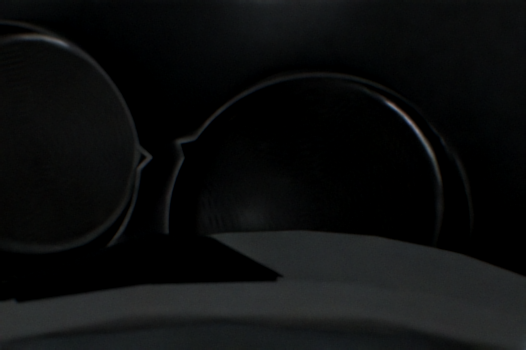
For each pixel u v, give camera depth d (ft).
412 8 0.851
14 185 0.882
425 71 0.861
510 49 0.856
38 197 0.884
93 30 0.858
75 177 0.880
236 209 0.884
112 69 0.804
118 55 0.862
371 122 0.867
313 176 0.877
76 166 0.878
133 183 0.880
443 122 0.869
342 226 0.885
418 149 0.871
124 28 0.857
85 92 0.866
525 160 0.874
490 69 0.860
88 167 0.878
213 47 0.859
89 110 0.869
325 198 0.881
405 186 0.878
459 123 0.869
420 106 0.866
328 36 0.856
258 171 0.877
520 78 0.861
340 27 0.854
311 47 0.858
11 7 0.855
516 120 0.868
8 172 0.880
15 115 0.870
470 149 0.873
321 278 0.265
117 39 0.859
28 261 0.887
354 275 0.269
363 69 0.861
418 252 0.296
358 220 0.884
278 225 0.886
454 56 0.858
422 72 0.861
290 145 0.872
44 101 0.868
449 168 0.861
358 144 0.871
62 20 0.857
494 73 0.860
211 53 0.860
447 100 0.865
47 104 0.868
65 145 0.875
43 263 0.885
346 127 0.868
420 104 0.866
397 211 0.882
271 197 0.881
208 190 0.881
